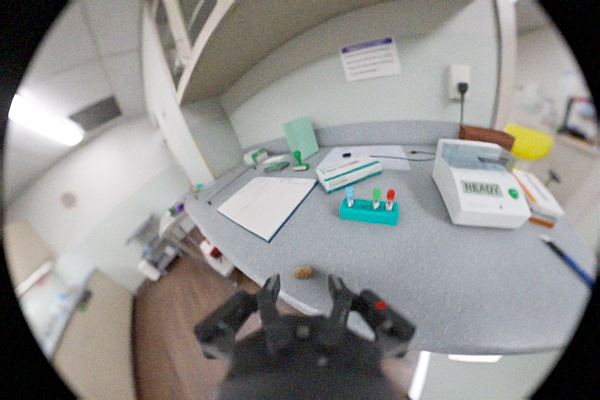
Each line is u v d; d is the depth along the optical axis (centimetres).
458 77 15.6
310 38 31.0
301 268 16.2
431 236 13.6
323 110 51.5
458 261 9.0
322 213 25.6
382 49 24.5
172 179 164.5
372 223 19.9
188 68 27.3
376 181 28.5
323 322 6.1
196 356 41.2
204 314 75.8
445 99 23.7
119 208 86.8
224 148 82.8
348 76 36.9
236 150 91.7
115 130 67.6
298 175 43.3
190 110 56.0
